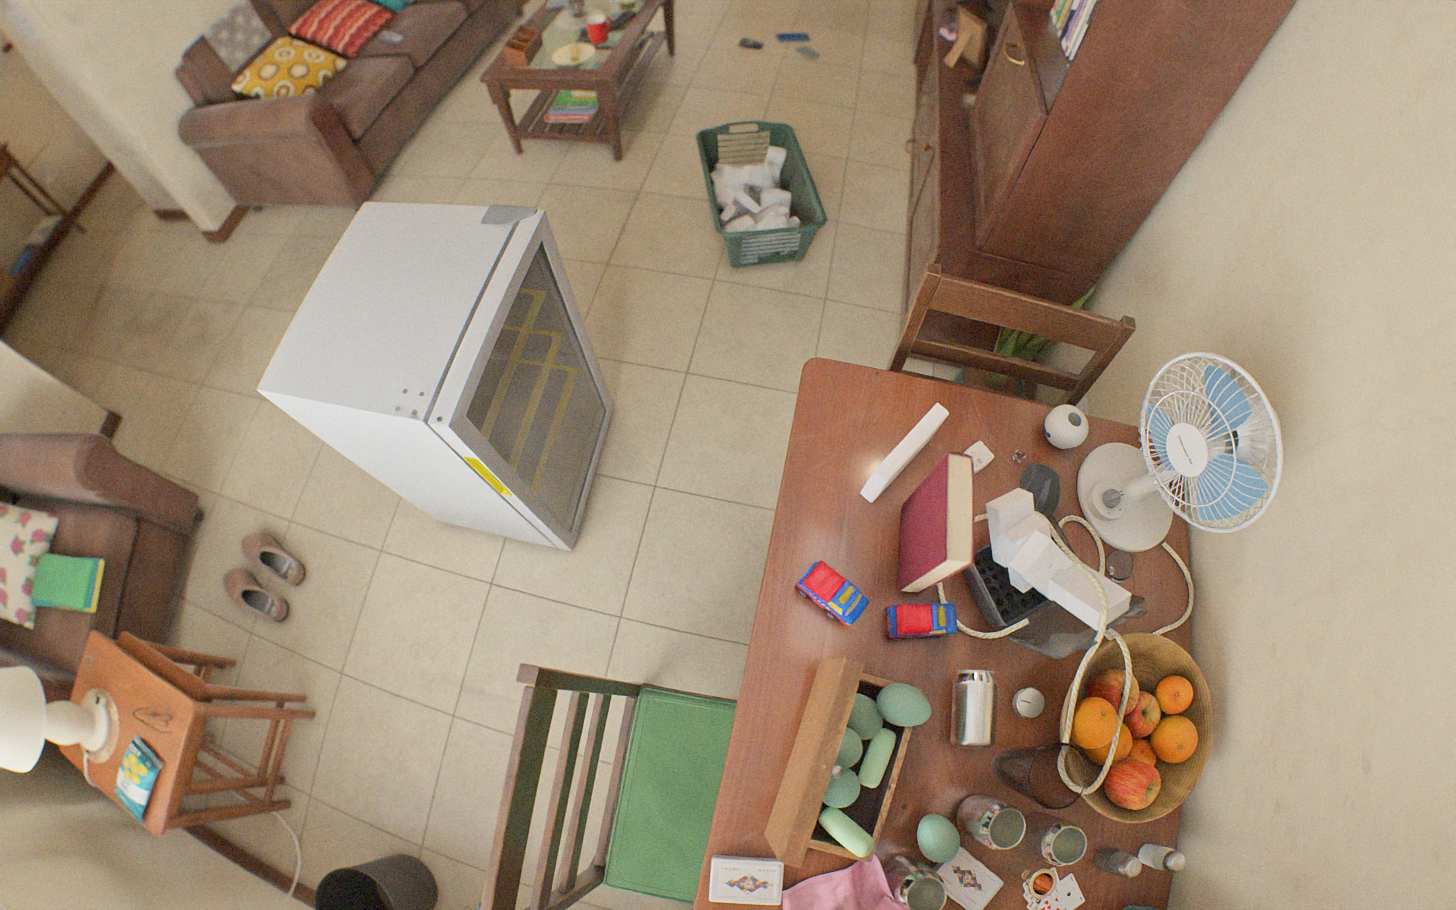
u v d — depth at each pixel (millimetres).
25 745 649
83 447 1120
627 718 1103
